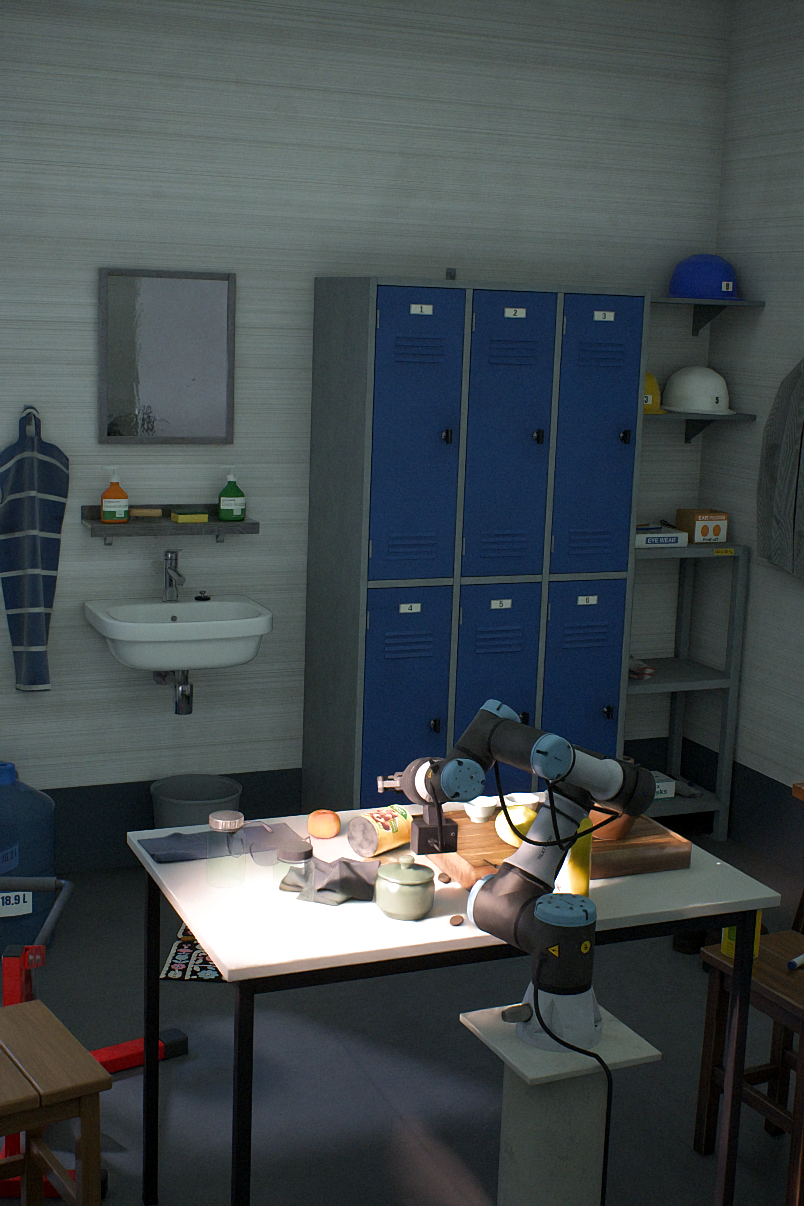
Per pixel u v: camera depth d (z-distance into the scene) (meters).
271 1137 3.297
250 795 4.952
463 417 4.504
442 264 4.884
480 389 4.509
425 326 4.408
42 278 4.421
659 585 5.408
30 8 4.281
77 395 4.518
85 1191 2.636
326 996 3.979
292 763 4.989
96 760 4.735
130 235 4.495
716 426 5.289
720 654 5.317
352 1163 3.209
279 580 4.861
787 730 4.992
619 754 4.921
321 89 4.635
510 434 4.573
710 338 5.302
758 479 4.929
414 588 4.541
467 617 4.625
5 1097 2.525
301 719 4.974
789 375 4.785
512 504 4.616
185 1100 3.437
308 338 4.757
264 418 4.748
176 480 4.677
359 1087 3.522
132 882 4.707
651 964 4.249
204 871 2.744
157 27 4.421
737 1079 2.808
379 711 4.568
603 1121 2.338
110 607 4.534
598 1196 2.359
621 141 5.048
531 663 4.738
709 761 5.401
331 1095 3.482
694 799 5.255
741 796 5.235
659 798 5.225
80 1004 3.884
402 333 4.385
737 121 5.116
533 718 4.775
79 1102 2.611
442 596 4.581
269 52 4.556
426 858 2.850
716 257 5.032
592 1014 2.310
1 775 4.132
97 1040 3.699
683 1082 3.600
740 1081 2.812
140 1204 3.036
